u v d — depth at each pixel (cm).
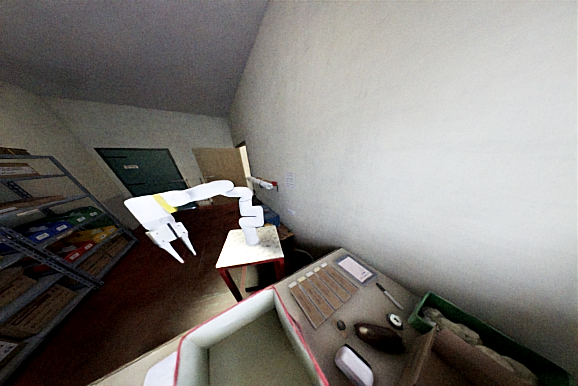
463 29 32.0
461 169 38.7
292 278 67.6
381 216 63.4
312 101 77.5
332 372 37.5
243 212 78.7
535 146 29.1
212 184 56.4
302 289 59.8
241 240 96.7
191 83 164.8
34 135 157.7
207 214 305.1
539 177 29.7
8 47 107.9
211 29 98.8
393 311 51.8
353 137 63.2
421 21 36.8
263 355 39.8
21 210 101.6
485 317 43.8
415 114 43.3
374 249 72.3
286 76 89.8
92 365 79.4
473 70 32.5
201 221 269.7
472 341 40.4
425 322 41.8
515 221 33.9
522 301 36.7
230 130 302.5
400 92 44.7
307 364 32.1
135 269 151.4
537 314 35.3
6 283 85.5
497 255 37.9
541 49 25.9
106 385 36.6
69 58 120.8
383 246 67.2
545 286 33.1
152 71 141.2
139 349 85.6
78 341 90.6
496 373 30.4
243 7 85.3
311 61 70.0
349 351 35.4
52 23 91.0
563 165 27.3
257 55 112.3
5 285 85.4
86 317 104.8
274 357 39.6
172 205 40.8
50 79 148.6
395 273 66.2
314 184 99.8
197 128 279.4
